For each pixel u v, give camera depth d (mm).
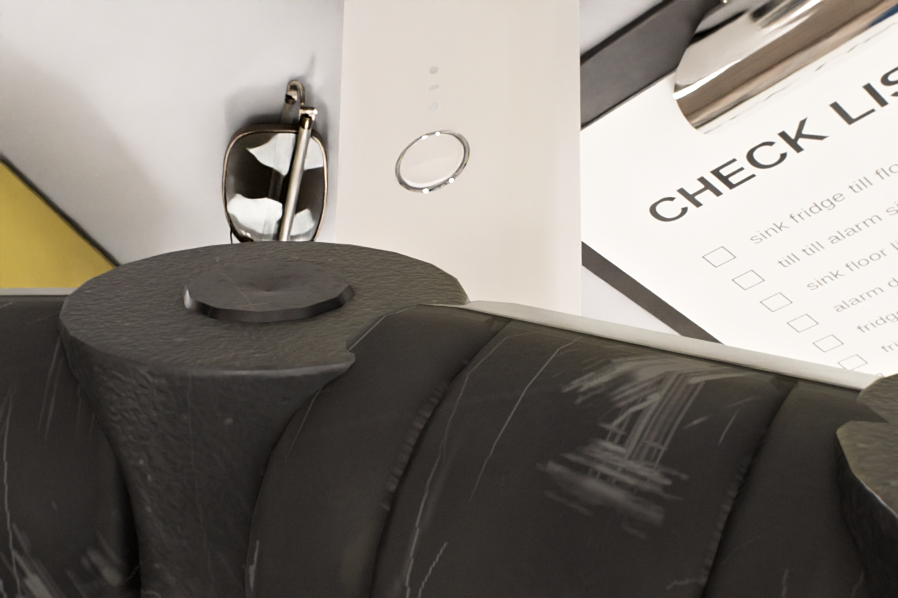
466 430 52
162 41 308
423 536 50
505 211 216
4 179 336
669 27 297
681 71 295
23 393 59
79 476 58
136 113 328
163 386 56
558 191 224
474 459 51
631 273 373
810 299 382
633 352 55
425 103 239
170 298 64
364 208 229
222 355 56
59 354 60
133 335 59
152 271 68
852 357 408
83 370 59
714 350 58
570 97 249
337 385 56
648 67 308
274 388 55
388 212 227
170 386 56
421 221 222
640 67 308
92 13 301
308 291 64
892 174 336
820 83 309
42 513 57
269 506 54
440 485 51
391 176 232
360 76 251
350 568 52
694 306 386
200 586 59
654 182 340
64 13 301
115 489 58
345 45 262
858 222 352
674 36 299
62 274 347
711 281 376
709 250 363
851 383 53
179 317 61
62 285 345
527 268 209
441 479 51
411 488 51
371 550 52
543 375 53
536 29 243
